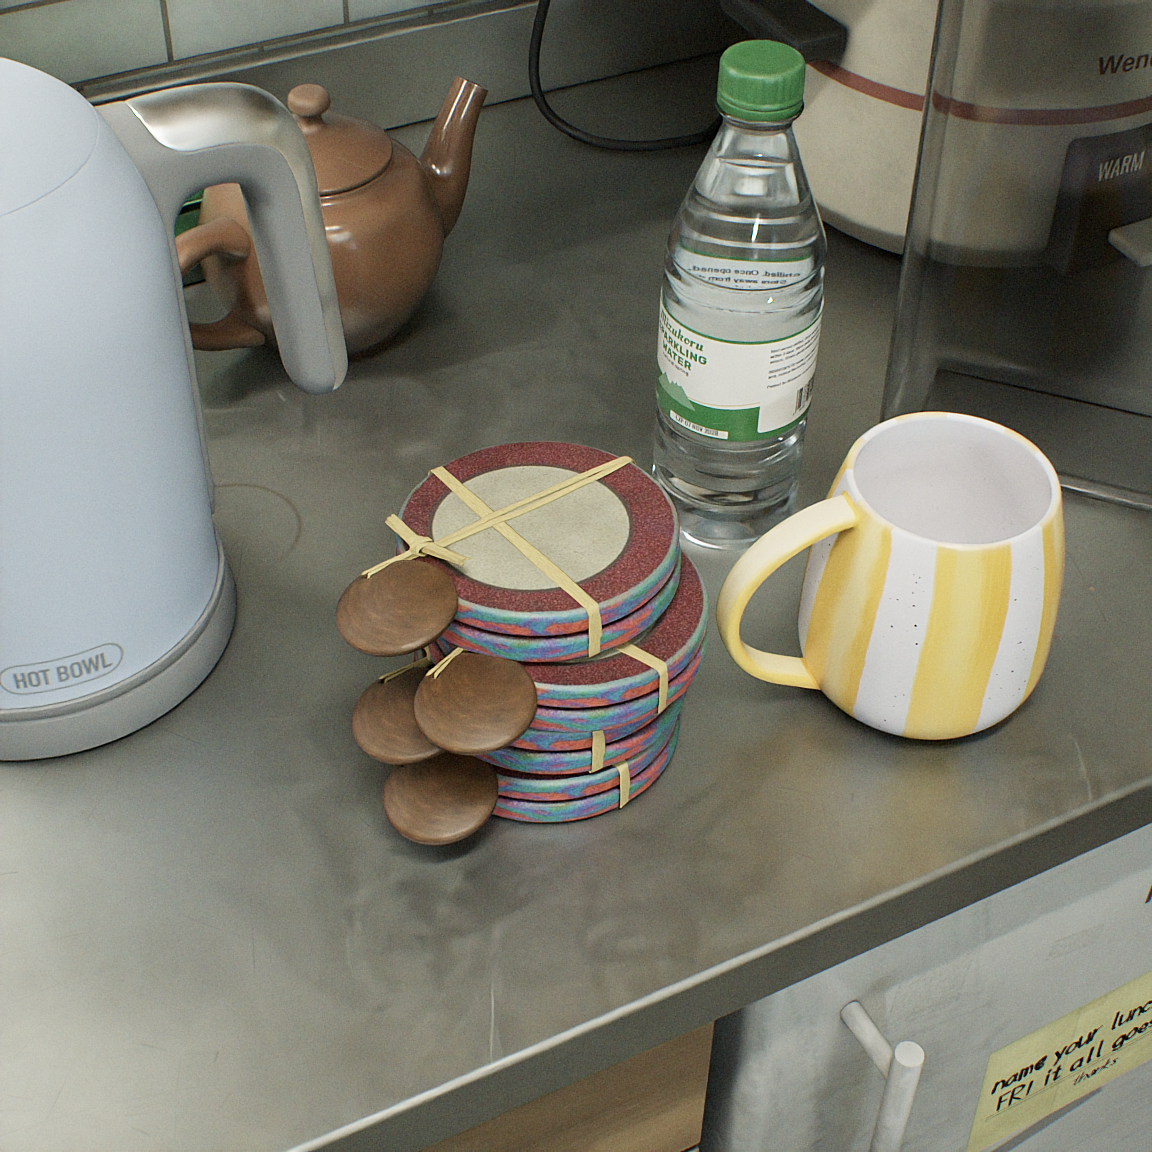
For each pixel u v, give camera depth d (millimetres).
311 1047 606
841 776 696
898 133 880
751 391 724
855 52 870
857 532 659
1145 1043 929
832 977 718
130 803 681
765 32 872
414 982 626
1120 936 827
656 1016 630
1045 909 771
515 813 673
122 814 677
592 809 674
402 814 653
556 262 947
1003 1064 856
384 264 834
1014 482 705
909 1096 715
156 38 957
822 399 866
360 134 838
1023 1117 913
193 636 711
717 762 700
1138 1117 999
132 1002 618
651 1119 745
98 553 649
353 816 678
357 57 1003
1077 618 760
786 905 652
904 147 883
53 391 597
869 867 664
